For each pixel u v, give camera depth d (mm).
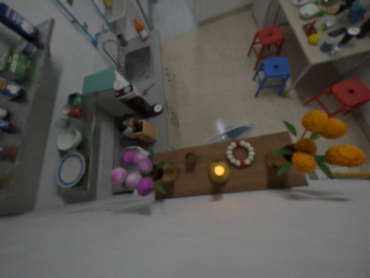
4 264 153
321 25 1374
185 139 2205
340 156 224
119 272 114
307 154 272
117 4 1737
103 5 1741
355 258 98
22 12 879
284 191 412
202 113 2254
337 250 109
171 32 2940
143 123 1136
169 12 3131
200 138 2148
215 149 568
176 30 2920
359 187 341
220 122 2138
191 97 2387
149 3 3103
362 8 1246
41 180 816
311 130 250
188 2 3064
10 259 164
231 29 2571
